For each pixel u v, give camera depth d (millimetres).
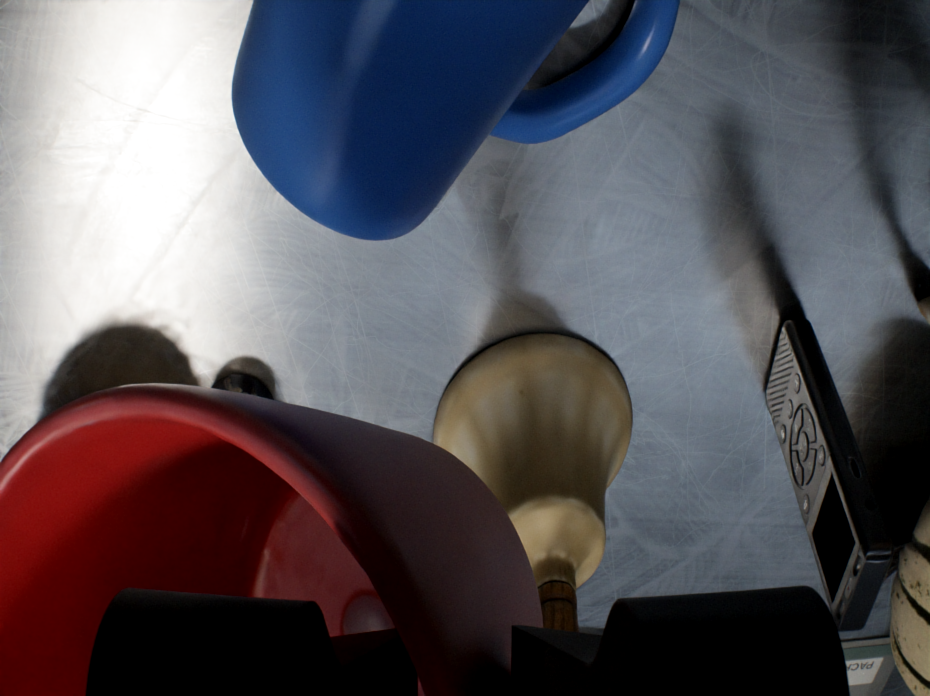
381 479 147
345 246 353
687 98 331
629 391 397
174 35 306
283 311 366
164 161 329
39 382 375
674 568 456
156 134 324
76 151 324
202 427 137
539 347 375
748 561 458
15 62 304
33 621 173
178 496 195
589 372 379
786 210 357
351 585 227
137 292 356
